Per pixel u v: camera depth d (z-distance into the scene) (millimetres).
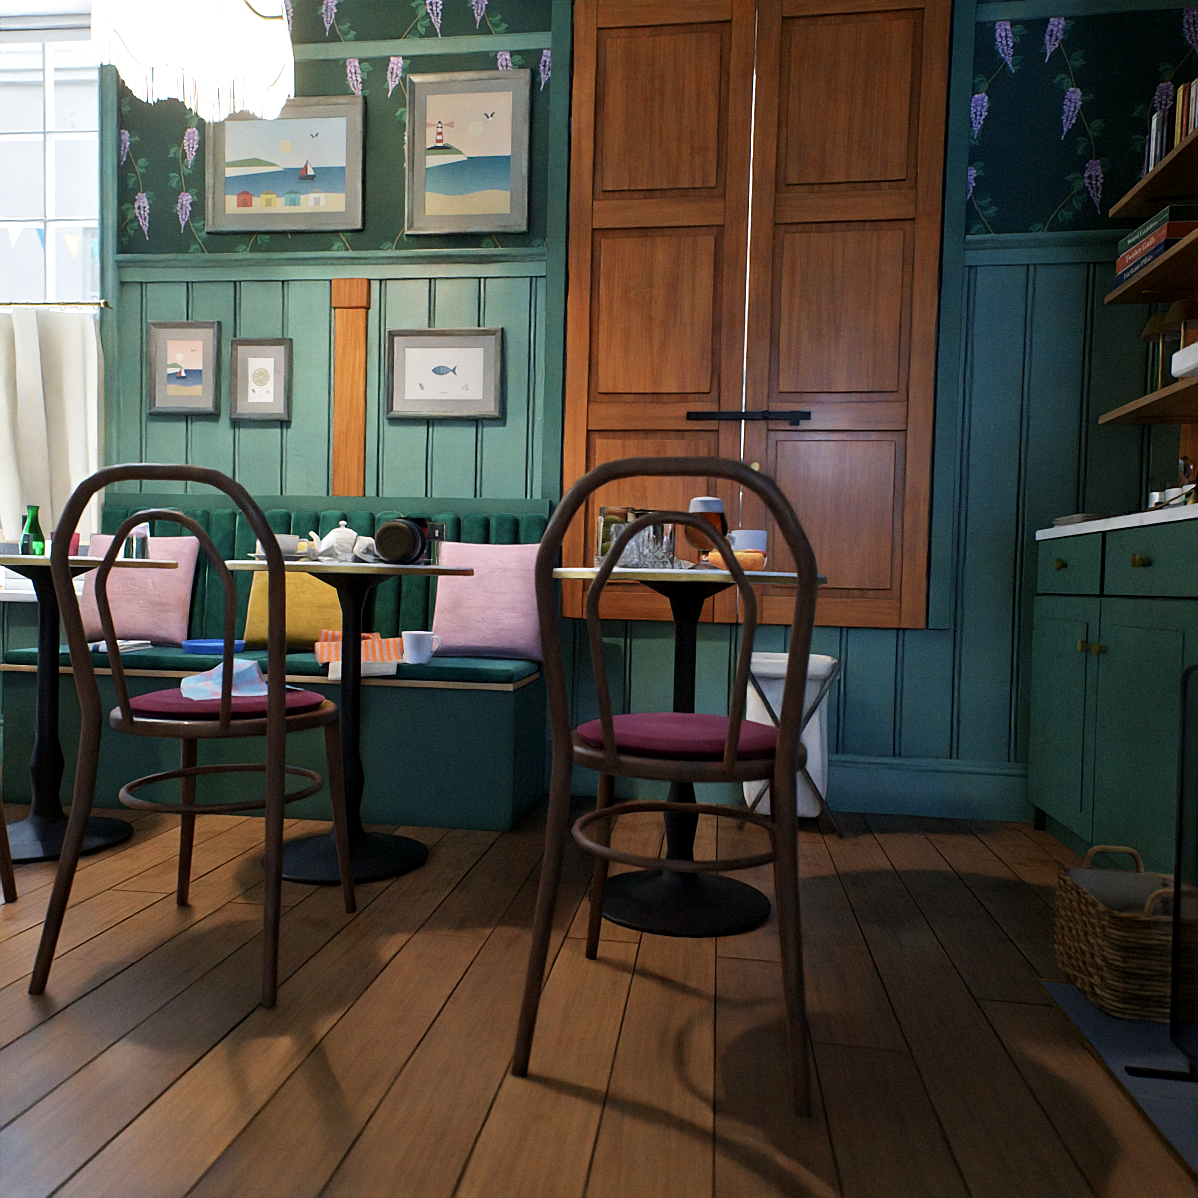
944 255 2867
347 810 2297
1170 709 1936
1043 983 1704
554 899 1374
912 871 2347
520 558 2863
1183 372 1683
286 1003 1545
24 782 2805
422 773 2636
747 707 2733
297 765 2687
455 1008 1537
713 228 2969
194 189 3227
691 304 2974
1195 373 1686
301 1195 1074
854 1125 1238
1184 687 1428
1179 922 1438
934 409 2901
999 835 2717
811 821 2812
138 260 3220
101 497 3254
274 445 3208
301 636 2913
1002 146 2866
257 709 1645
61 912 1589
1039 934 1945
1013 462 2881
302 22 3161
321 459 3186
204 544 1524
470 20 3083
